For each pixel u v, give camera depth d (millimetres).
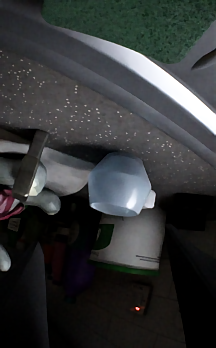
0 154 327
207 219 428
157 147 213
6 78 158
